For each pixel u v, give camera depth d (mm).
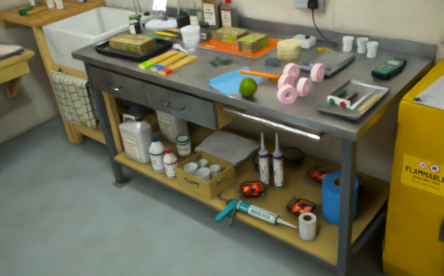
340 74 1873
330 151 2548
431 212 1759
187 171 2424
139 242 2447
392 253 1987
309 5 2133
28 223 2677
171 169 2506
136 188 2866
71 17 3087
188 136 2726
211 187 2318
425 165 1682
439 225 1763
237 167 2571
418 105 1599
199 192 2387
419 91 1678
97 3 3220
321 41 2217
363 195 2258
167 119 2797
